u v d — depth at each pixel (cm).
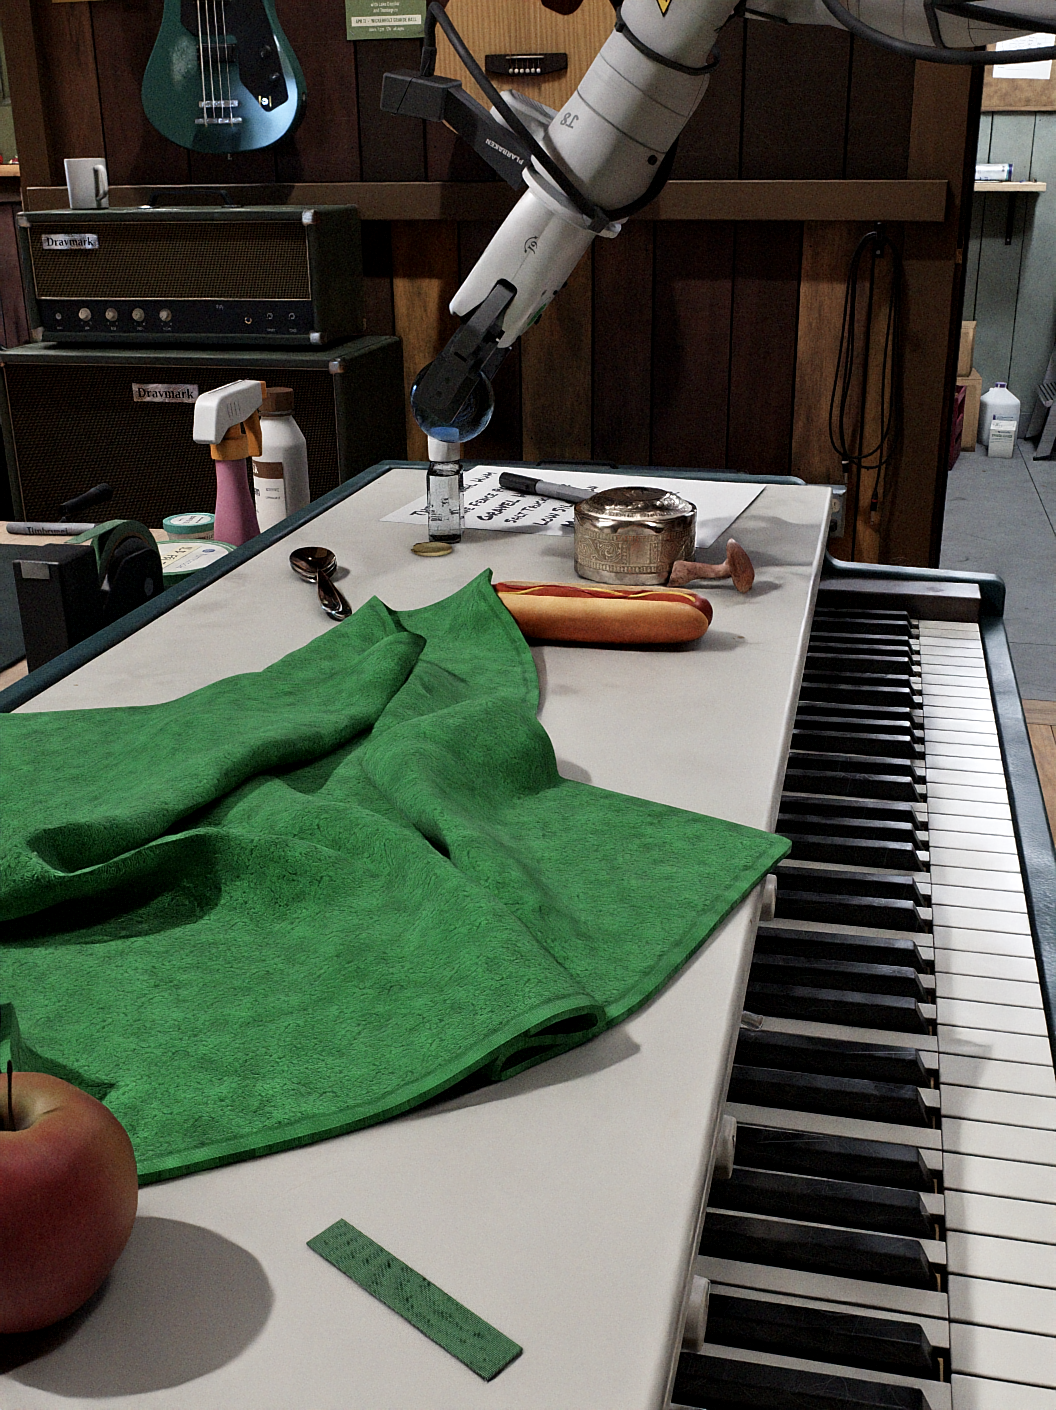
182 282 268.4
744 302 282.3
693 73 84.1
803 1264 51.9
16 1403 33.7
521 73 257.7
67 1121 35.2
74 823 55.4
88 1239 34.3
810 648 114.4
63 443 278.8
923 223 267.7
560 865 58.6
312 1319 36.2
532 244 89.5
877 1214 53.5
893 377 277.6
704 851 59.7
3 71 484.1
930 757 95.6
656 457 297.9
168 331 273.3
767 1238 51.9
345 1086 44.7
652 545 96.6
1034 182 538.8
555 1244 38.7
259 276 264.7
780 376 285.9
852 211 267.2
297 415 265.1
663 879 57.4
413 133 285.5
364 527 113.7
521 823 62.3
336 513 118.3
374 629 84.2
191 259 266.4
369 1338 35.6
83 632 98.6
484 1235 39.0
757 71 266.5
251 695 73.9
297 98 278.0
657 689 78.7
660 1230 39.1
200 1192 40.7
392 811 63.6
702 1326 41.7
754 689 78.6
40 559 95.8
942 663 113.1
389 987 49.0
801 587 96.9
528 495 122.9
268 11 273.7
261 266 263.9
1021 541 439.5
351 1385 34.2
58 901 53.4
